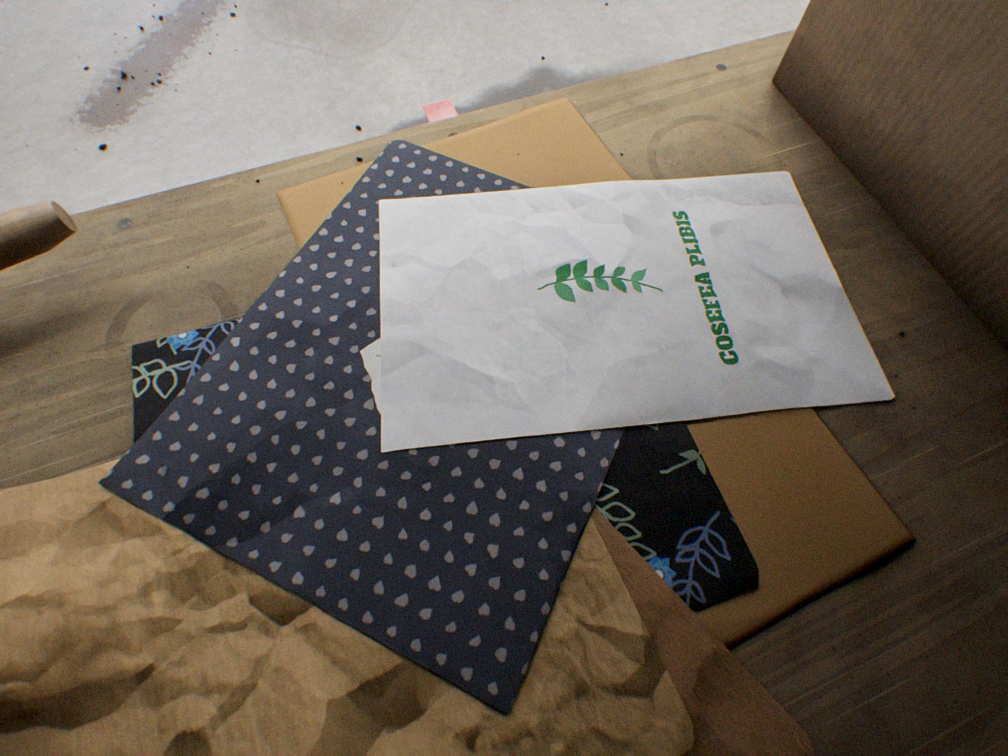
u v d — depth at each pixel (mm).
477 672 261
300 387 328
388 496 298
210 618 270
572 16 910
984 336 358
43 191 715
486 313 354
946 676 268
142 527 289
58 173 730
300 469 305
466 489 301
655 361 340
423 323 349
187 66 834
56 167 735
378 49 861
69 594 262
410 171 413
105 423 320
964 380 343
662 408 326
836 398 333
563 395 328
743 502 305
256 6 907
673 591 281
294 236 384
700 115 450
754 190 411
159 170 736
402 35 878
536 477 304
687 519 299
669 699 259
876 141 394
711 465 314
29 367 335
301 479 303
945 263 373
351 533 289
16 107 786
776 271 377
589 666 264
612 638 269
